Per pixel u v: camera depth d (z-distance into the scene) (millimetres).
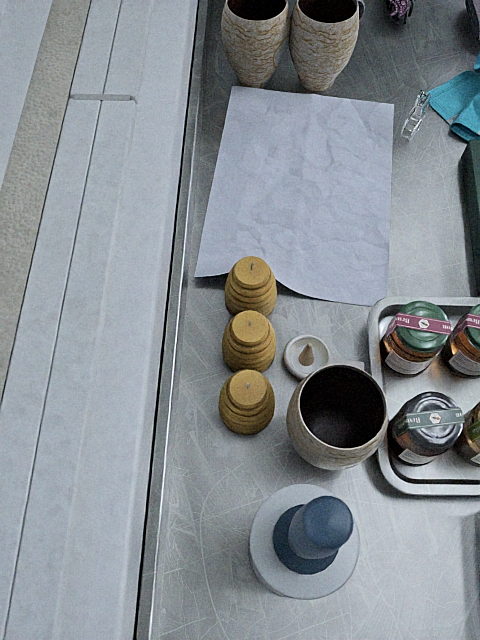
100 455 325
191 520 530
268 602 501
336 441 548
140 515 336
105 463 323
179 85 448
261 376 523
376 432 501
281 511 426
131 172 408
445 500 538
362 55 783
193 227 664
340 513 310
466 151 690
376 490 542
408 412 493
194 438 562
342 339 606
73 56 444
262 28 657
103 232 376
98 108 421
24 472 311
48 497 306
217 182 690
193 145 651
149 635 446
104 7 468
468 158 682
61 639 285
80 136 410
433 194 685
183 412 573
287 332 609
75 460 314
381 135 722
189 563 514
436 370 588
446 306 598
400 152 712
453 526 528
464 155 696
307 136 718
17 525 300
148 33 465
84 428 322
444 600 502
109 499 316
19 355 340
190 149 648
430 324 527
